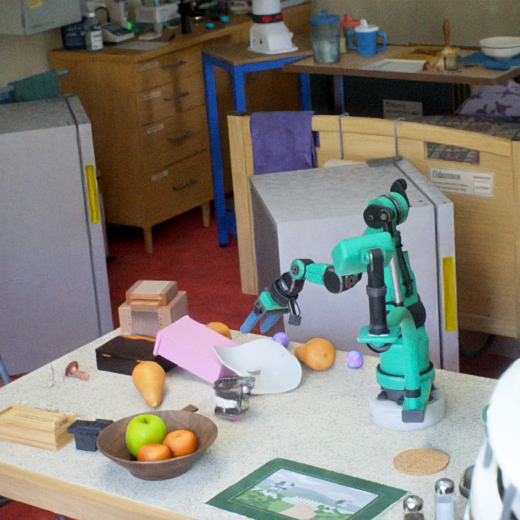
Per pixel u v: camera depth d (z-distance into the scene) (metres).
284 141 4.606
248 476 2.679
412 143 4.363
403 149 4.387
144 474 2.685
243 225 4.819
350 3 6.941
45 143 4.966
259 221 4.072
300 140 4.552
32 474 2.773
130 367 3.170
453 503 2.431
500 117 5.548
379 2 6.848
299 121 4.551
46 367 3.259
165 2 6.725
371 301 2.446
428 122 5.064
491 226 4.289
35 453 2.846
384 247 2.460
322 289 3.809
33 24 5.910
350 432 2.832
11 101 5.536
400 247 2.762
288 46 5.950
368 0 6.879
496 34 6.546
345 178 4.092
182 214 6.924
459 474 2.632
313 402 2.977
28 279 5.087
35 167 4.982
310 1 7.068
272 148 4.627
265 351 3.109
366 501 2.555
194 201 6.519
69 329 5.167
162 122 6.278
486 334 4.697
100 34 6.206
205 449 2.677
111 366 3.198
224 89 6.595
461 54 5.131
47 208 5.030
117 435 2.783
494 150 4.202
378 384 3.037
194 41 6.359
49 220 5.044
